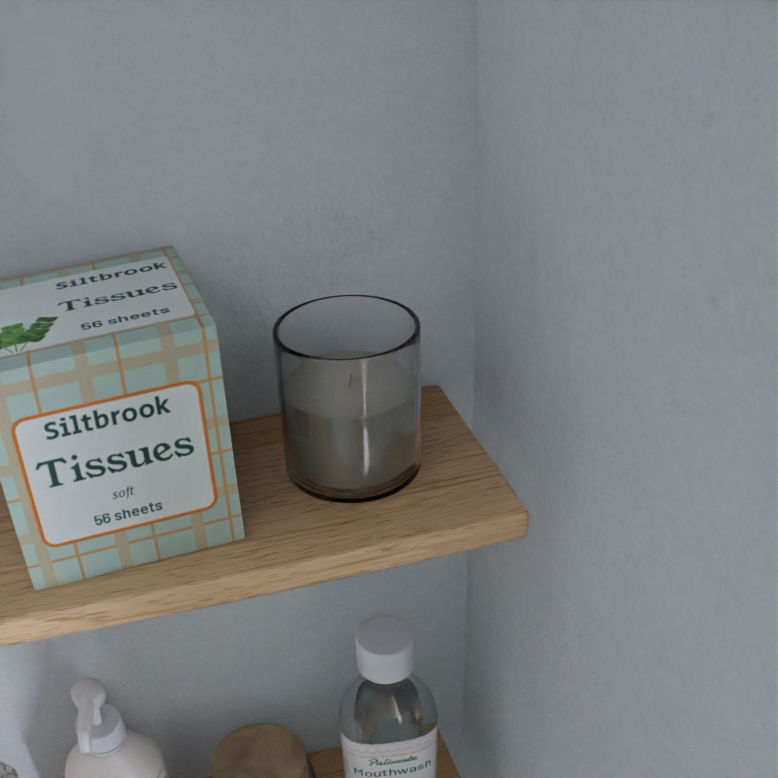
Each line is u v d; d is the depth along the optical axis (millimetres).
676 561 402
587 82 399
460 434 567
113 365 411
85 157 480
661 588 420
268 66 484
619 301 413
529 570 587
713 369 349
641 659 450
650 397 402
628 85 367
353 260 558
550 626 566
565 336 476
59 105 461
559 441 507
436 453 550
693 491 379
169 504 459
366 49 494
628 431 427
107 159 484
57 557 449
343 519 500
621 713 483
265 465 546
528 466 559
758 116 291
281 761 652
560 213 454
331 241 548
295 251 545
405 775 667
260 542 485
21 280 480
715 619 376
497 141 512
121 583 460
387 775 664
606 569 475
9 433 407
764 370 317
